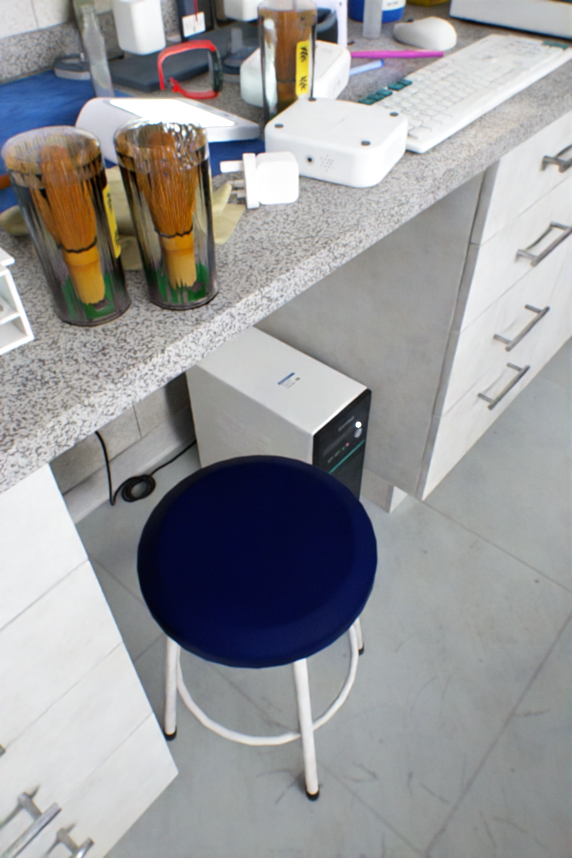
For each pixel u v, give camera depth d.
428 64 0.927
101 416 0.450
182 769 1.097
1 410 0.425
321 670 1.217
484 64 0.871
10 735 0.600
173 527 0.846
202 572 0.797
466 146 0.721
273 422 1.221
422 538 1.425
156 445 1.573
